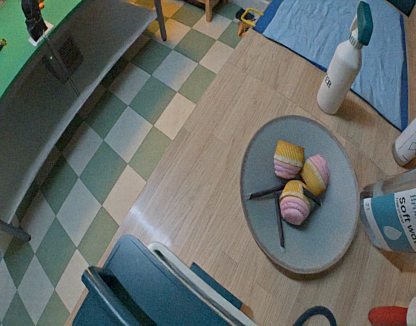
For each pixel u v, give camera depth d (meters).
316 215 0.402
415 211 0.240
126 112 1.642
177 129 1.566
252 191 0.399
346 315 0.338
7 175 1.212
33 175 1.207
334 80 0.430
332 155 0.421
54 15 0.999
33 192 1.411
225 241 0.405
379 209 0.321
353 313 0.338
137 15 1.751
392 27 0.653
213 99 0.524
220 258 0.393
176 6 2.145
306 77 0.548
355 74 0.393
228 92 0.531
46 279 1.175
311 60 0.562
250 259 0.391
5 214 1.103
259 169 0.420
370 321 0.321
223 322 0.194
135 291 0.206
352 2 0.697
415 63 0.574
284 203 0.377
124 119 1.618
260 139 0.431
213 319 0.195
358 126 0.490
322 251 0.353
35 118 1.387
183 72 1.769
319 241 0.367
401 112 0.499
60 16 0.983
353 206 0.373
